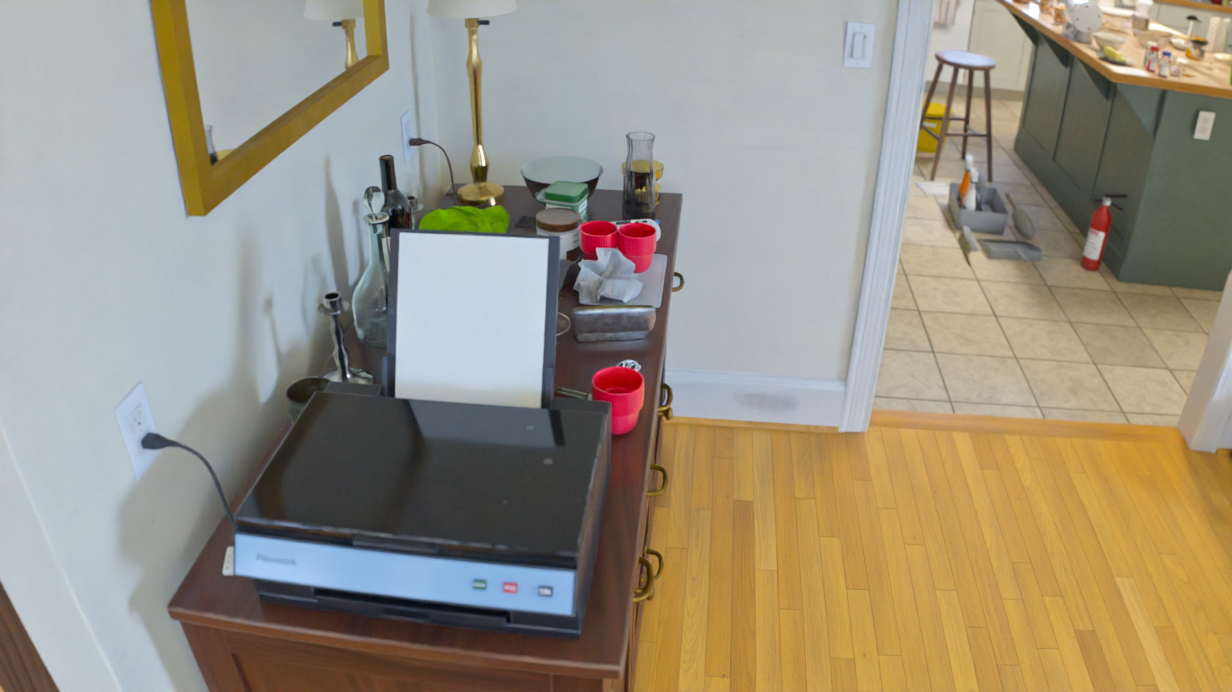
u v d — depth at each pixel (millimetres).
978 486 2543
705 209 2466
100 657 1068
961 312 3437
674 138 2372
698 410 2787
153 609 1190
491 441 1183
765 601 2177
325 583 1036
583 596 1084
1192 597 2130
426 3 2228
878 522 2419
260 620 1094
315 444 1170
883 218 2406
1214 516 2398
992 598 2167
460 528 1041
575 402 1293
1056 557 2284
